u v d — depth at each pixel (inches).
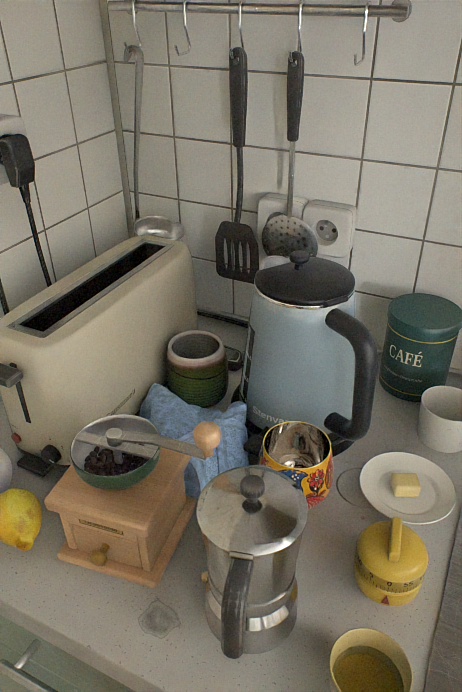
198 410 29.97
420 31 26.07
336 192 31.81
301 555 23.67
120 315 27.01
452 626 20.95
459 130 27.44
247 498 17.98
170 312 31.06
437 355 29.94
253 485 17.55
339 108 29.41
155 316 29.74
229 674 19.76
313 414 26.98
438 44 26.02
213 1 29.50
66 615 21.61
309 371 25.82
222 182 34.76
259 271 26.48
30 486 26.98
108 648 20.56
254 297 26.15
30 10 28.29
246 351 27.77
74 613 21.68
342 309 24.98
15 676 23.77
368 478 26.58
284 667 19.94
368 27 26.93
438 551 23.78
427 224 30.45
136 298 27.98
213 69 31.36
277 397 26.82
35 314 26.06
